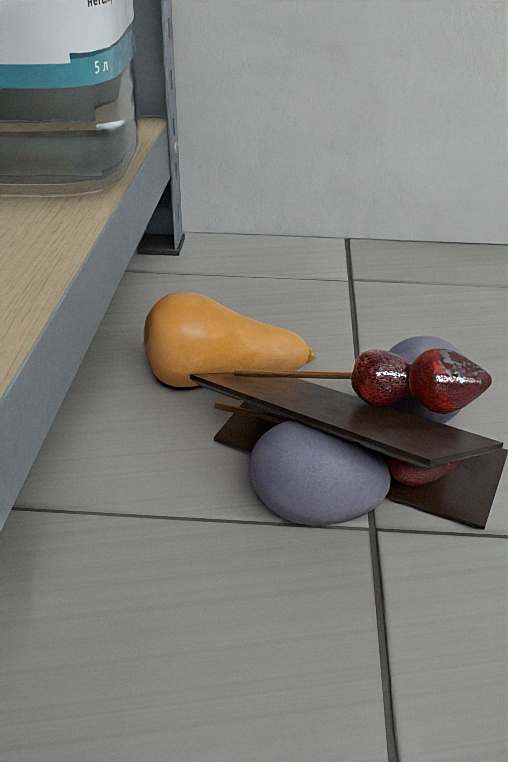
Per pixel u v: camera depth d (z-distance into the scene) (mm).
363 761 296
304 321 590
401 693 321
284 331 510
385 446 342
